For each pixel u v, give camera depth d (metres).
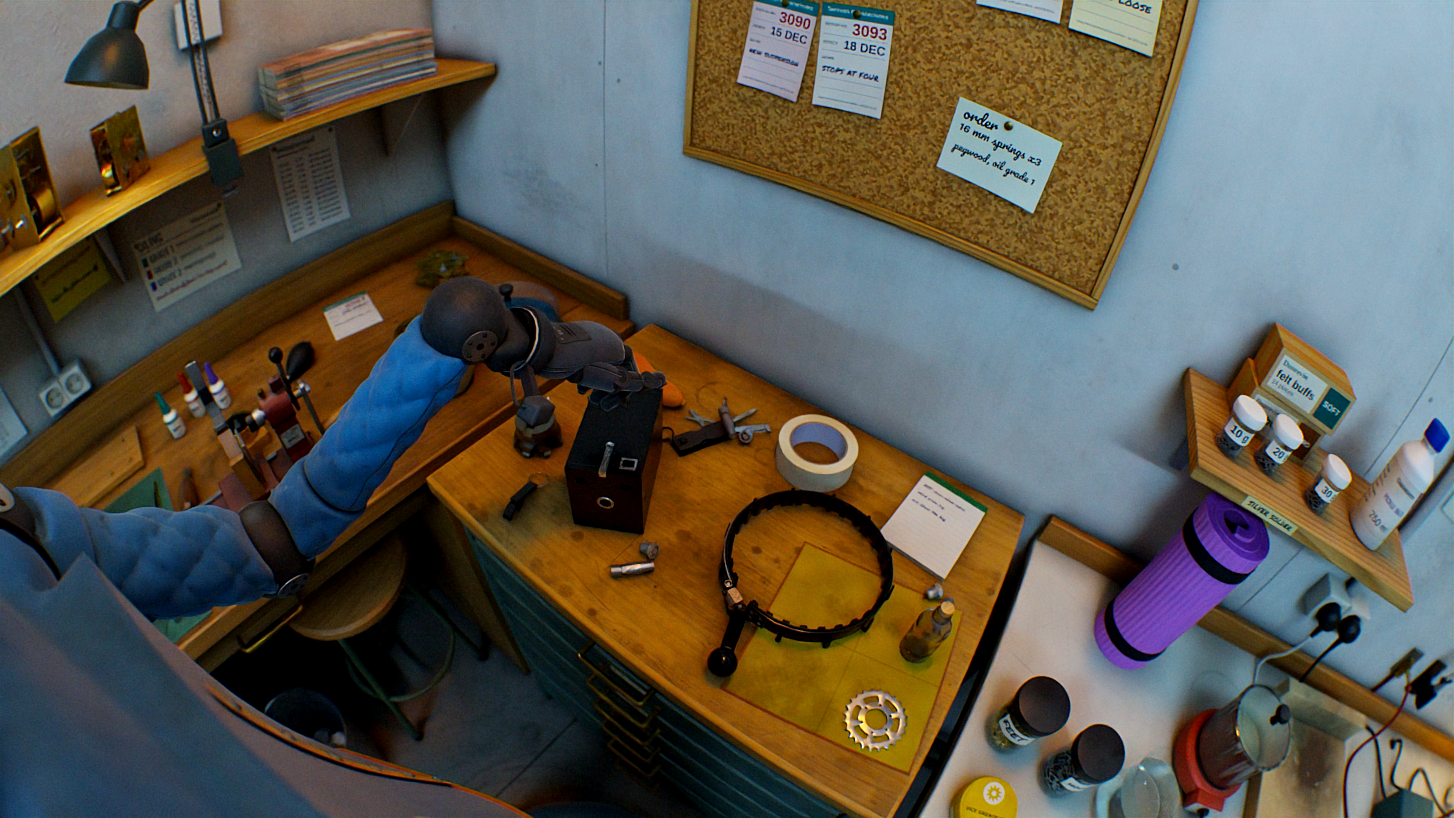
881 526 0.717
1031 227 0.555
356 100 0.751
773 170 0.722
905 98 0.570
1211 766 0.384
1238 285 0.431
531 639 0.962
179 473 0.671
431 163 1.182
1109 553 0.654
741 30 0.640
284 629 1.175
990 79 0.501
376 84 0.780
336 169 0.987
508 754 1.184
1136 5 0.364
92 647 0.112
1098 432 0.621
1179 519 0.585
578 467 0.621
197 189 0.742
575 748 1.223
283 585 0.398
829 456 0.808
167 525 0.283
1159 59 0.379
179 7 0.529
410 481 0.749
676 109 0.776
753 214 0.793
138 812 0.055
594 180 0.950
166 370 0.789
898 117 0.587
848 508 0.704
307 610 0.828
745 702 0.532
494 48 0.930
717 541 0.687
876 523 0.720
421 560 1.465
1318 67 0.268
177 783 0.081
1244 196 0.388
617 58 0.787
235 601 0.335
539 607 0.775
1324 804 0.292
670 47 0.725
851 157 0.648
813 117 0.650
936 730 0.506
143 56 0.351
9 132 0.346
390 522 0.777
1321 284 0.358
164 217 0.702
